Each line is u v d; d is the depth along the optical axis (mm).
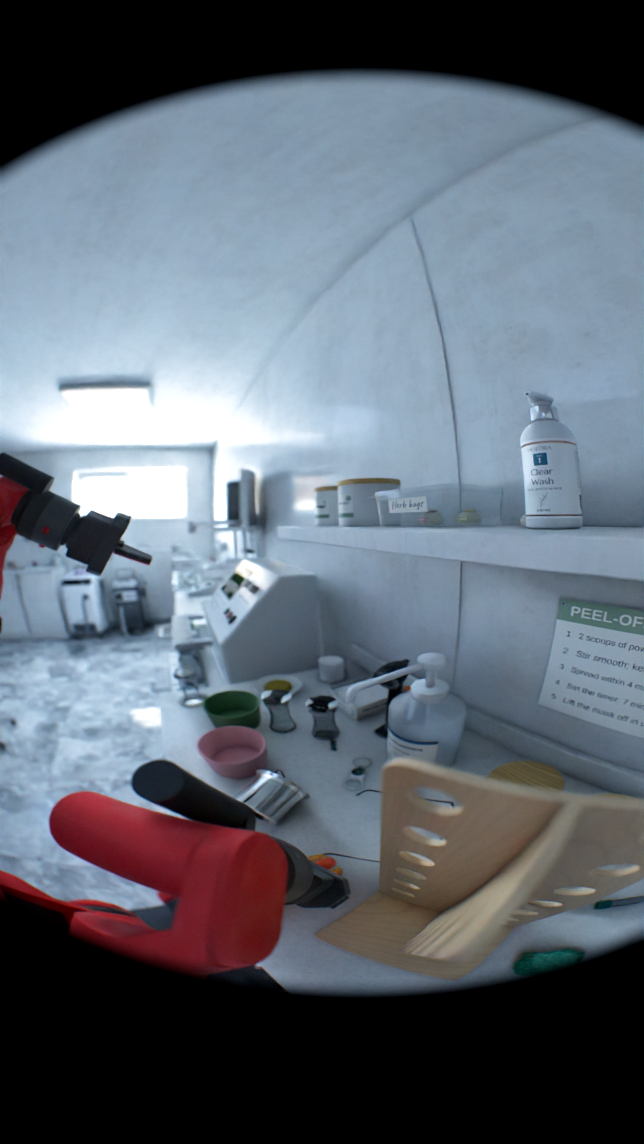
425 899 91
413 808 98
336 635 964
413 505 395
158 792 93
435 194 369
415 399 597
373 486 522
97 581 2634
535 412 288
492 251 348
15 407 1329
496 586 475
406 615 669
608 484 320
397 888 109
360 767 390
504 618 461
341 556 898
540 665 400
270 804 253
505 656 456
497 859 69
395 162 238
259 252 638
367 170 277
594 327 276
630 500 298
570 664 355
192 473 3430
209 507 3553
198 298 854
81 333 856
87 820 58
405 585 668
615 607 311
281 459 1300
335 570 936
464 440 508
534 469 288
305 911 85
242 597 869
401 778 101
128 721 1310
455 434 521
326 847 209
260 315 1059
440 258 451
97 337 934
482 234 343
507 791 74
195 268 661
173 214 355
